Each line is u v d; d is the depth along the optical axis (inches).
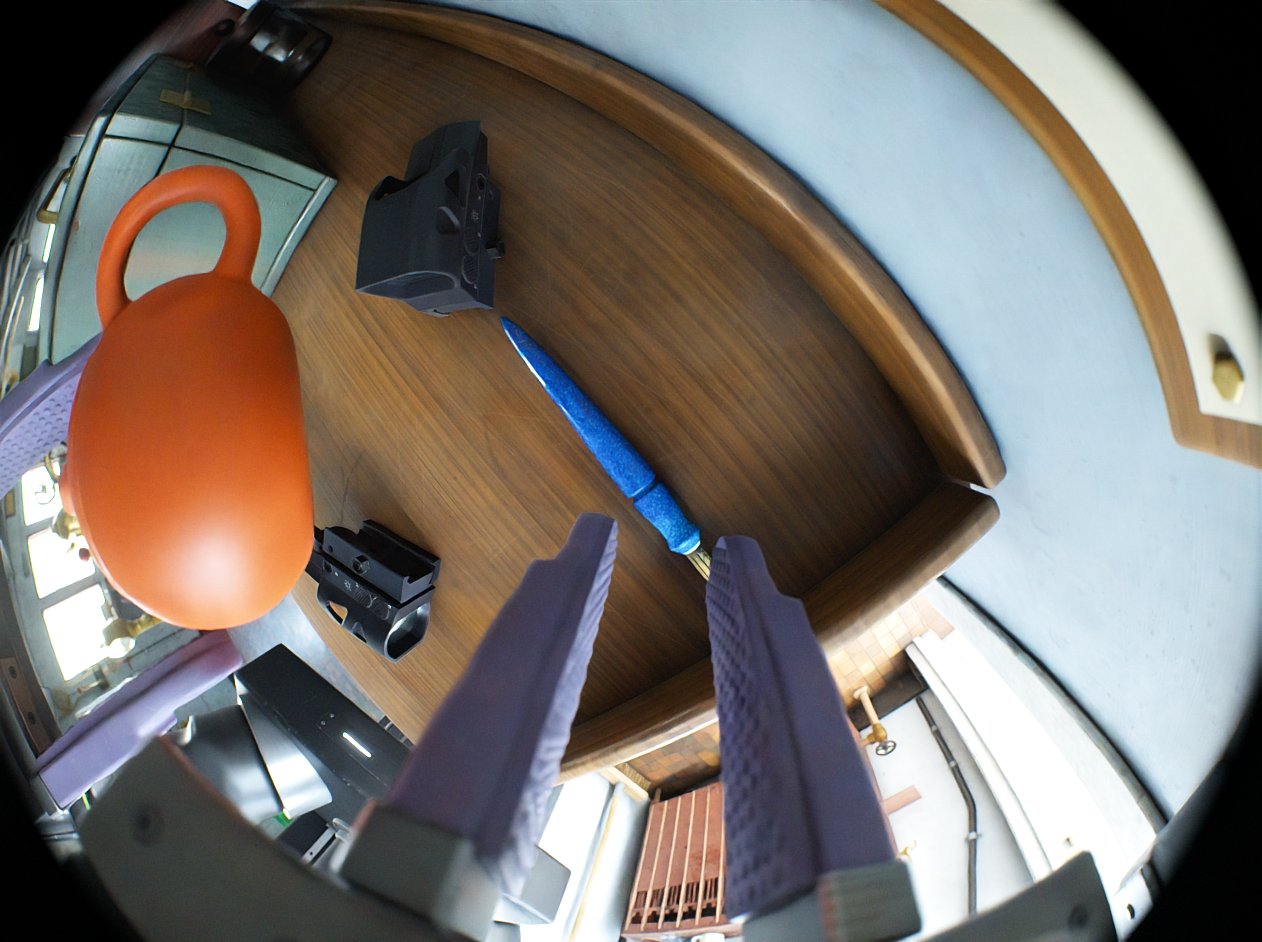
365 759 11.02
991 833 16.46
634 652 6.87
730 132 3.30
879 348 4.26
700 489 5.90
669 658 6.75
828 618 4.82
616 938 31.62
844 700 45.65
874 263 3.40
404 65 4.61
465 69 4.55
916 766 30.49
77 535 46.32
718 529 5.99
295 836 11.43
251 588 2.18
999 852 14.06
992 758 20.50
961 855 17.16
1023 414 2.79
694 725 5.40
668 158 4.65
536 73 4.15
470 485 6.75
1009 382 2.75
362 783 10.16
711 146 3.47
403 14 3.08
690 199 4.79
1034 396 2.45
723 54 2.17
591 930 31.06
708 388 5.50
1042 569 3.77
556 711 2.08
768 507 5.73
